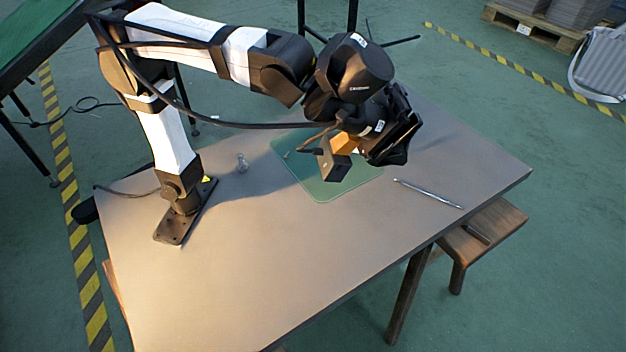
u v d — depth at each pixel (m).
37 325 1.218
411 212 0.800
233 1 3.324
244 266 0.703
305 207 0.809
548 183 1.698
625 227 1.518
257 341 0.603
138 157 1.814
